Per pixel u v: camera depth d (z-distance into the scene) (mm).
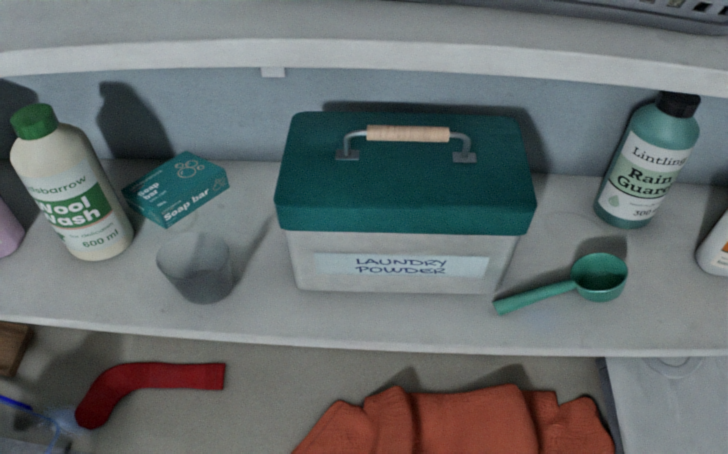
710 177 699
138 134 692
